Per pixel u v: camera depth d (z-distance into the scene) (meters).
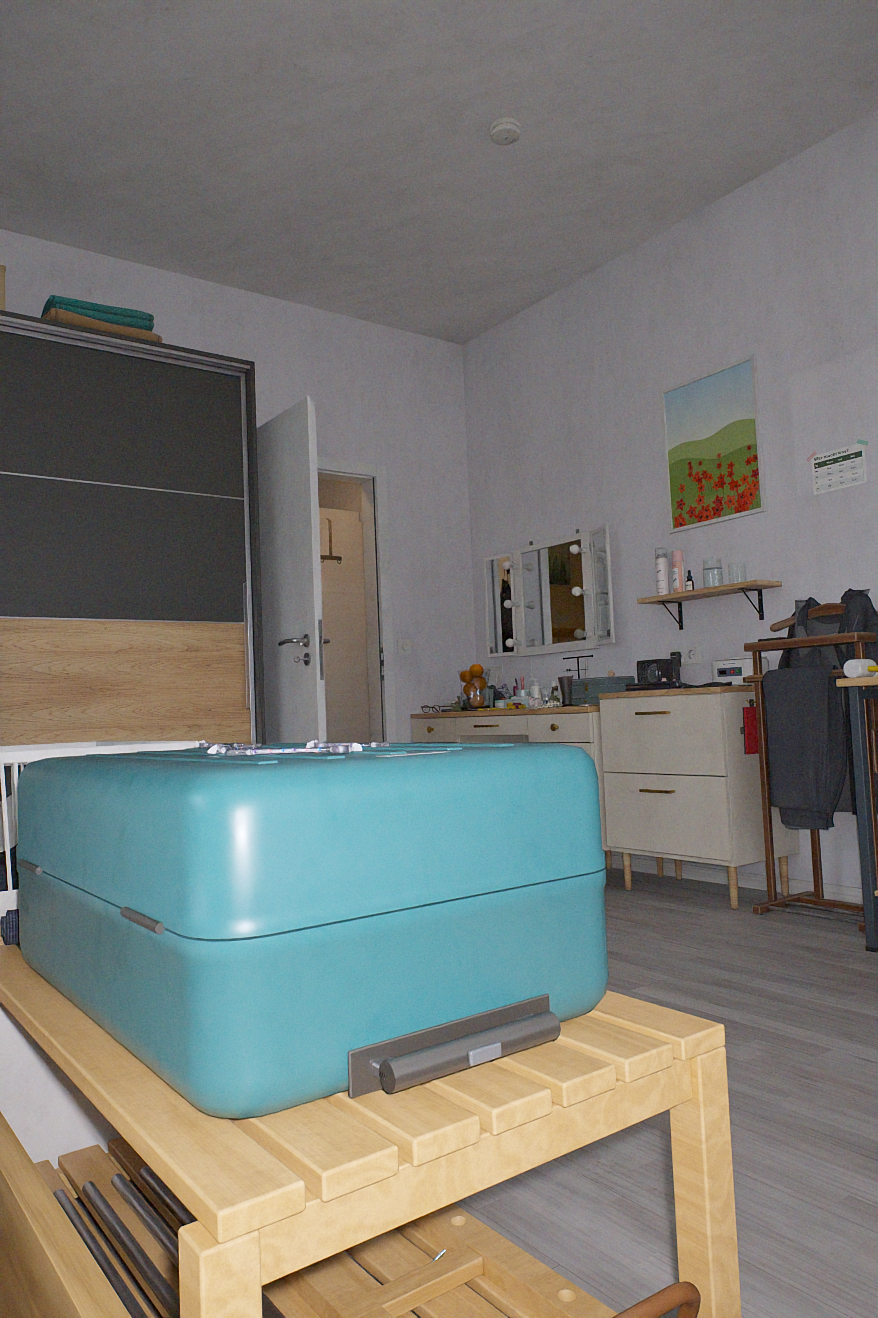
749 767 3.377
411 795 0.773
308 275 4.345
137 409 3.505
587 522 4.444
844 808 3.281
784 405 3.586
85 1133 1.381
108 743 1.928
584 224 3.991
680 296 3.996
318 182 3.593
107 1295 0.605
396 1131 0.674
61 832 0.985
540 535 4.713
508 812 0.833
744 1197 1.400
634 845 3.635
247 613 3.669
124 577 3.428
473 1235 1.039
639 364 4.183
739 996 2.349
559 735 3.922
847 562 3.375
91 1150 1.341
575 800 0.883
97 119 3.165
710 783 3.343
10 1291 0.753
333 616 5.778
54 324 3.299
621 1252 1.273
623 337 4.261
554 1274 0.962
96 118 3.160
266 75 2.984
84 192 3.593
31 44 2.806
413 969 0.761
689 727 3.420
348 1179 0.623
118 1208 1.176
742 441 3.730
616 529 4.292
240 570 3.704
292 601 3.696
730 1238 0.844
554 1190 1.444
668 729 3.500
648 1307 0.624
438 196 3.726
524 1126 0.726
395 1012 0.748
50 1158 1.350
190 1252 0.573
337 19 2.758
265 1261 0.593
